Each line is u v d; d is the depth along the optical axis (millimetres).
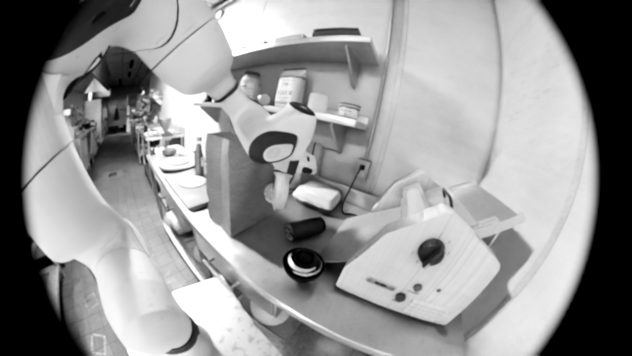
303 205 893
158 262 1026
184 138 2159
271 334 702
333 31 620
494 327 154
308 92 1014
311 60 930
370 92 831
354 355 613
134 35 65
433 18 511
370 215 737
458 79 565
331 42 626
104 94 3621
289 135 344
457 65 543
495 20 280
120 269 94
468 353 171
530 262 151
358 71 831
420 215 311
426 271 291
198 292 400
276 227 673
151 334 68
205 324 309
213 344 261
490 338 139
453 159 679
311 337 725
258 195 623
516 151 335
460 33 462
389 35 662
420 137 752
